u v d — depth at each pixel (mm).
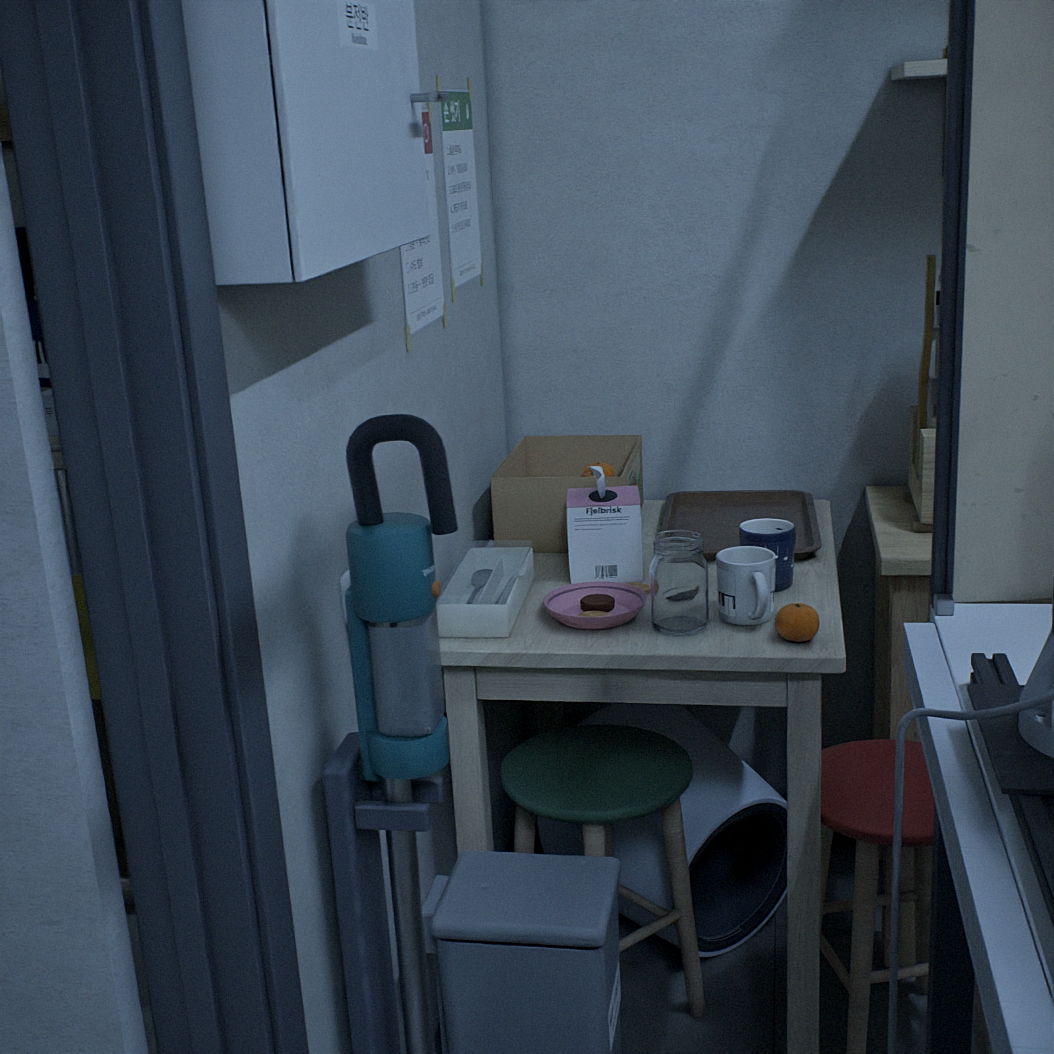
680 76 2313
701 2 2272
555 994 1754
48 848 1292
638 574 2071
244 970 1353
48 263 1167
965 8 1219
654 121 2342
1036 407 1342
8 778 1276
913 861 2211
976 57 1253
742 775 2312
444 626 1889
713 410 2473
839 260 2355
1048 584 1394
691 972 2167
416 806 1493
